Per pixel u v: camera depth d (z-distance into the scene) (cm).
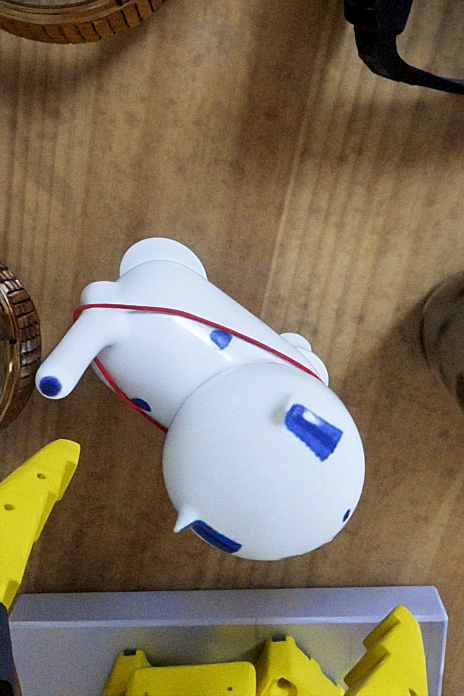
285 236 19.4
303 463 13.6
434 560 23.6
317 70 17.6
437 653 22.9
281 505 13.8
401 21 14.1
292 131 18.3
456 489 22.4
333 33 17.3
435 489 22.5
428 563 23.6
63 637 23.3
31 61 17.9
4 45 17.7
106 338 14.4
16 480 11.0
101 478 22.9
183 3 17.2
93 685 24.2
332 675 23.5
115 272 20.0
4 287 18.7
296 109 18.0
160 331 15.4
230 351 15.9
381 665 11.4
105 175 18.9
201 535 14.9
